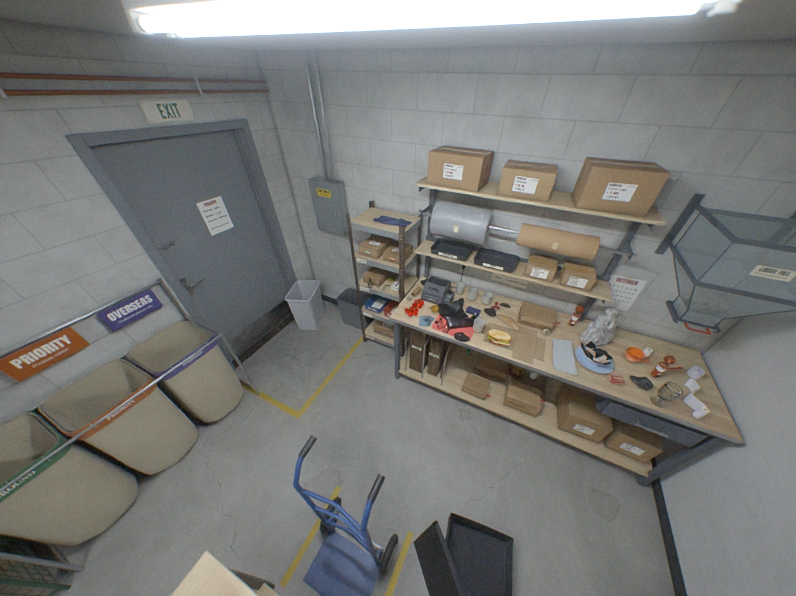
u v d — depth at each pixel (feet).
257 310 9.725
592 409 6.908
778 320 4.999
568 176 5.587
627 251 5.409
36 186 4.524
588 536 5.960
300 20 1.698
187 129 6.100
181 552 5.627
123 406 5.238
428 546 5.342
